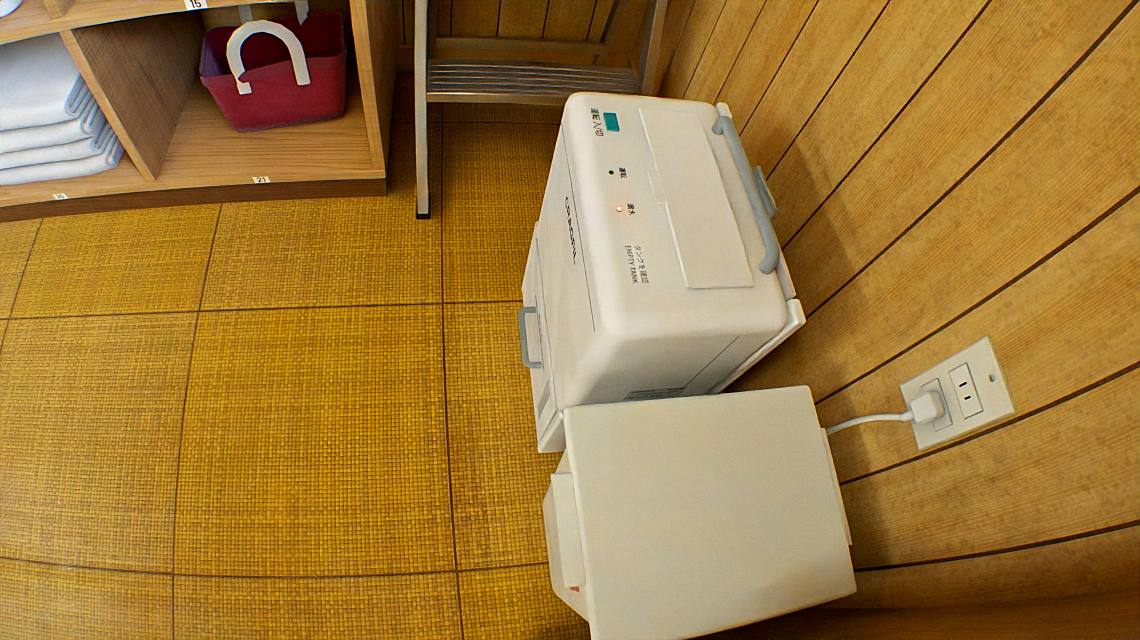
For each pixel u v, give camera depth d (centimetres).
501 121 117.8
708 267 48.8
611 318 46.1
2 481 64.5
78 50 56.1
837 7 54.9
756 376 78.8
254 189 94.7
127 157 84.5
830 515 49.4
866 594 53.4
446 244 101.1
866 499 54.9
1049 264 33.5
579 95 57.3
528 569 78.4
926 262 46.6
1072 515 30.6
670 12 101.4
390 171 106.5
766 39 70.2
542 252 74.8
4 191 76.0
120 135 71.9
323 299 91.8
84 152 75.5
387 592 73.0
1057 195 32.2
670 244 49.9
